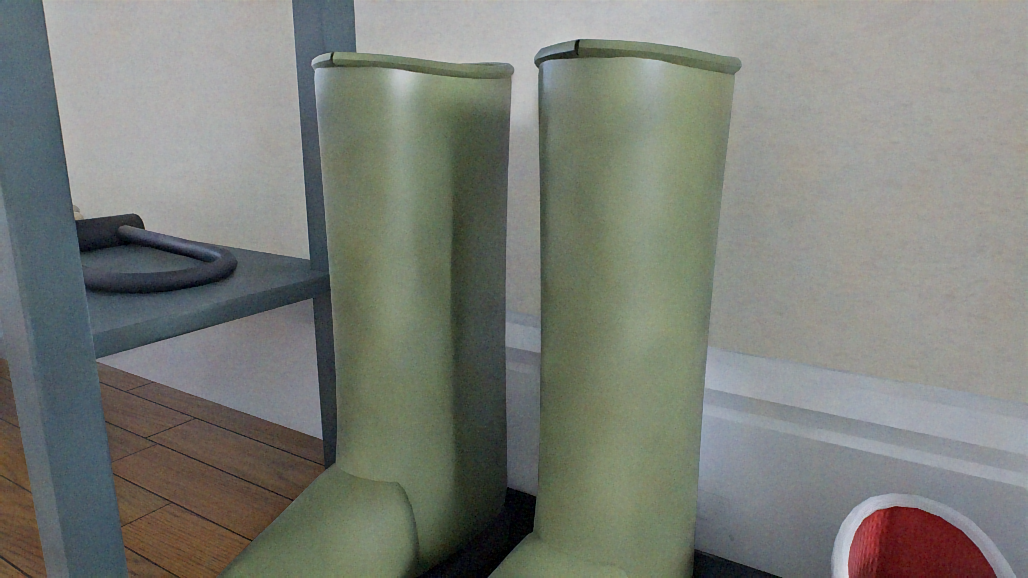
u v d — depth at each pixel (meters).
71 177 0.919
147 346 0.870
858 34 0.416
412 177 0.408
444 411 0.456
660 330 0.347
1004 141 0.389
